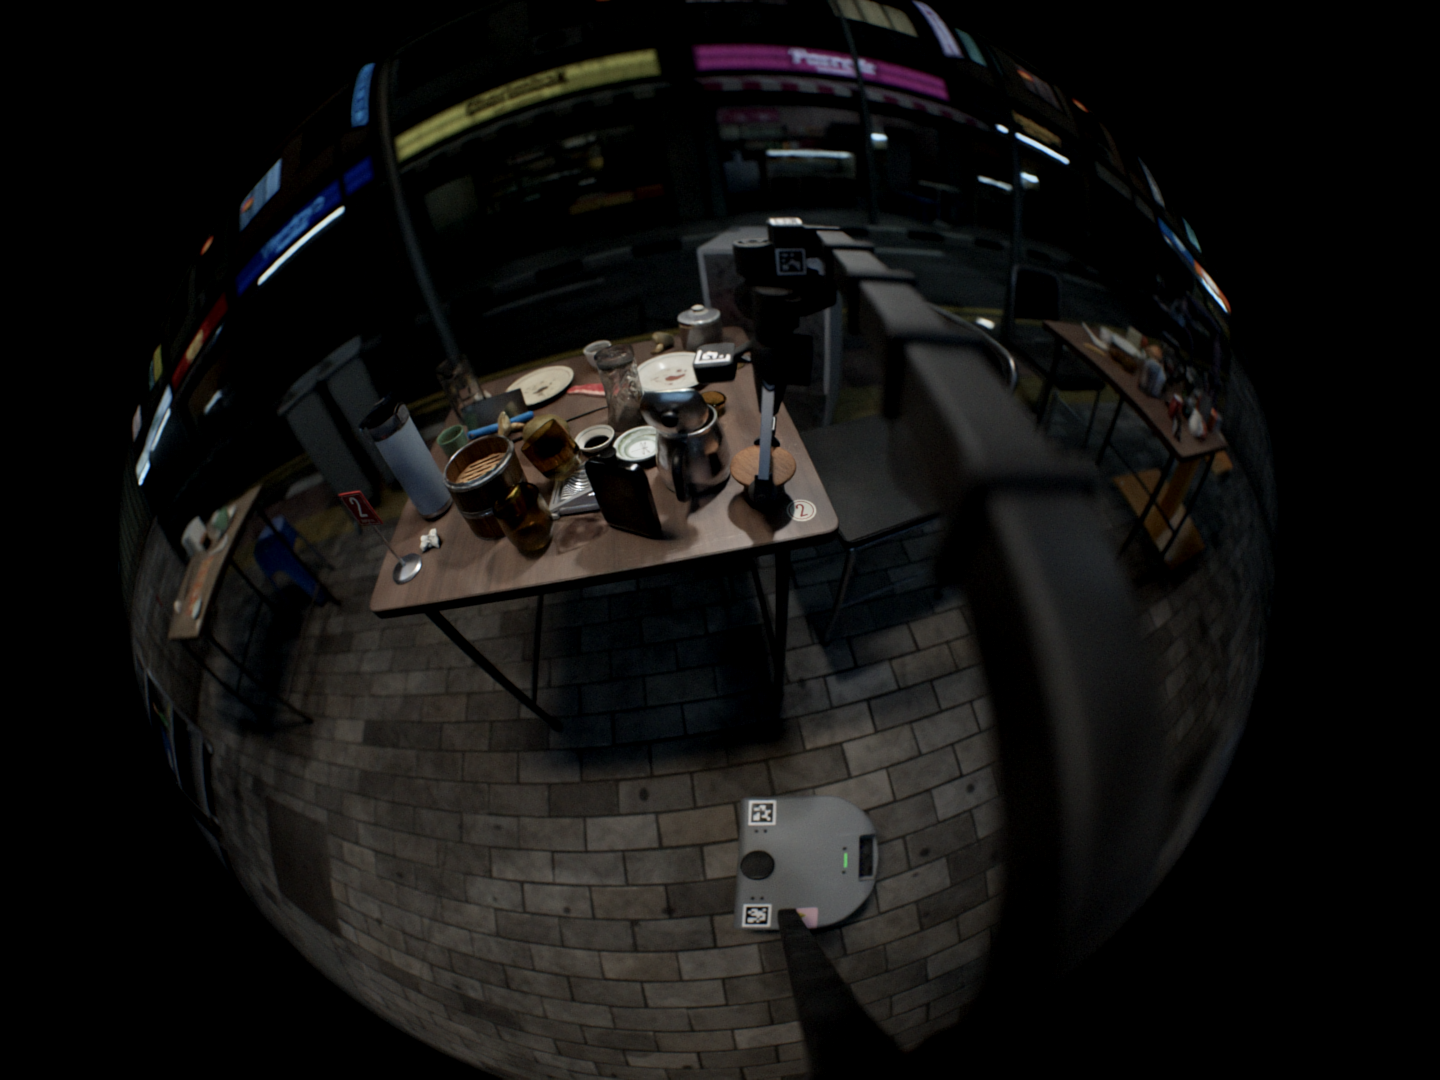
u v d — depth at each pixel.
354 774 1.114
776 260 0.395
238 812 0.800
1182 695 0.780
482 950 0.723
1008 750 0.094
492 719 1.269
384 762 1.157
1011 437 0.135
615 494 0.615
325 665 1.449
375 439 0.617
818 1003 0.156
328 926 0.572
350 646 1.511
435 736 1.231
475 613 1.555
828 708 1.180
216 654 1.529
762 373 0.489
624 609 1.495
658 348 1.054
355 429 1.759
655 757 1.152
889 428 1.202
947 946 0.614
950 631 1.262
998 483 0.115
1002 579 0.110
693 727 1.200
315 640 1.548
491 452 0.729
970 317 2.775
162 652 0.876
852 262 0.296
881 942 0.689
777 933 0.771
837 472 1.108
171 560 1.226
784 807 0.881
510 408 0.917
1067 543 0.100
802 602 1.420
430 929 0.743
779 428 0.798
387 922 0.715
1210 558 1.062
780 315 0.428
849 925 0.751
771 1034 0.515
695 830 1.000
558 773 1.138
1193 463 1.000
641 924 0.823
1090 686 0.073
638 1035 0.535
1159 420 0.712
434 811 1.049
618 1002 0.634
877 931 0.717
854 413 2.047
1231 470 1.341
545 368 1.073
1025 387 2.095
